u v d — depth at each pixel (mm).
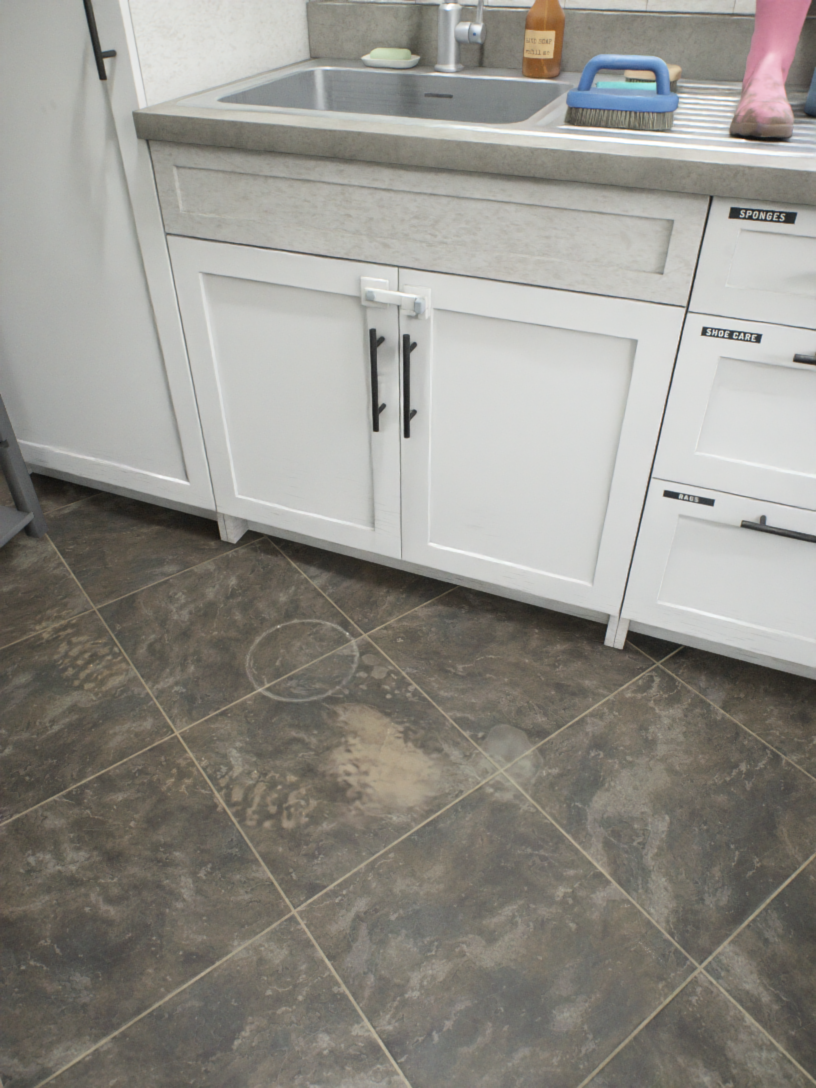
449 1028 1067
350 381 1468
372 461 1547
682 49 1460
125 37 1245
